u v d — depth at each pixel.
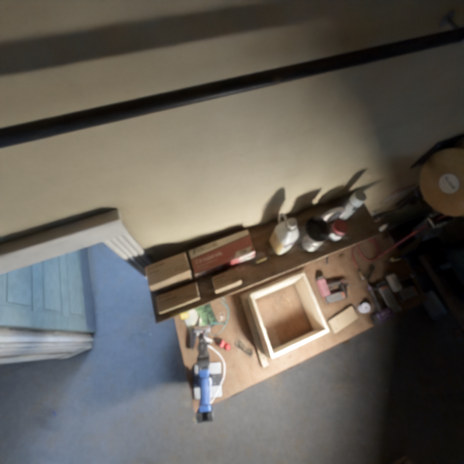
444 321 2.822
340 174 1.148
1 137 0.369
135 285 2.782
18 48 0.345
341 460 2.277
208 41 0.431
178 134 0.584
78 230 0.701
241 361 1.764
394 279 2.004
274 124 0.680
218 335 1.822
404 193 1.933
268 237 1.305
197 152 0.661
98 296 2.714
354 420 2.403
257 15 0.424
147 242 1.006
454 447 2.365
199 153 0.667
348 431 2.366
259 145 0.735
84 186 0.614
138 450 2.222
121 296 2.728
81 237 0.763
